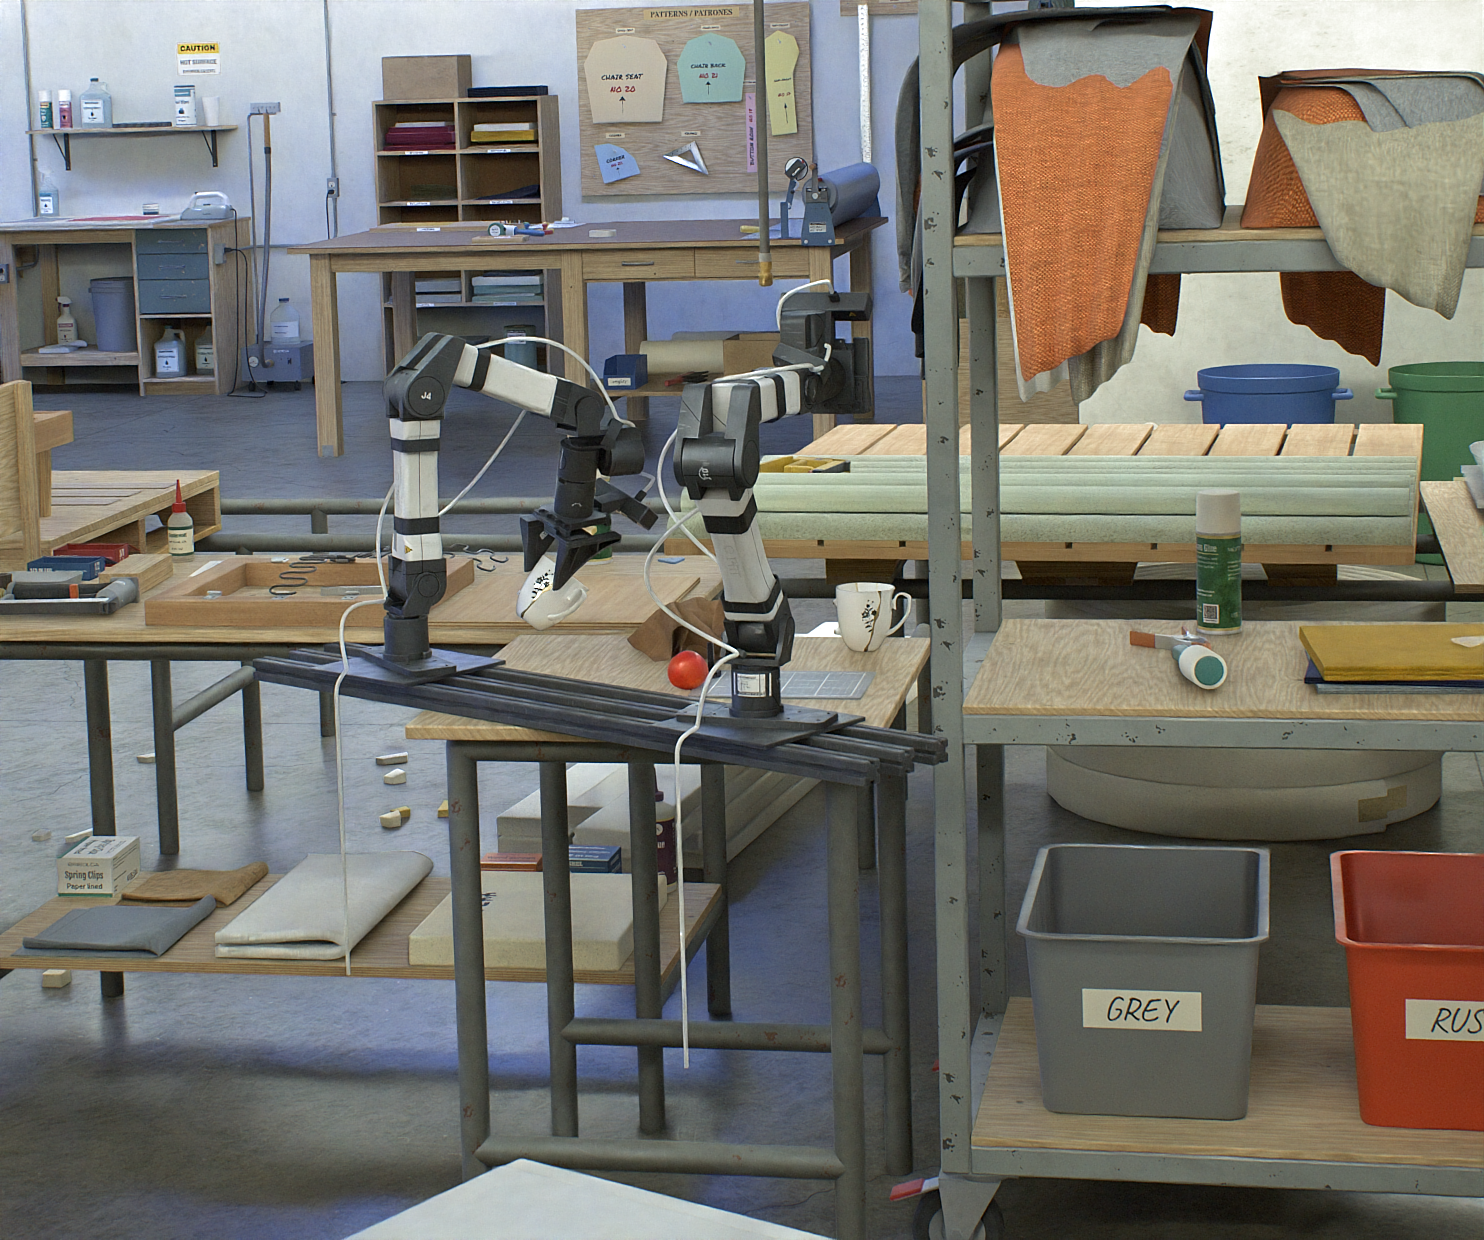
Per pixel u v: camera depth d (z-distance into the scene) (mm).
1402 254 3893
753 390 3738
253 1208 4599
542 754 4121
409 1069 5203
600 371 16176
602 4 15910
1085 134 3872
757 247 12829
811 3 15700
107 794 5621
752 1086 5063
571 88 16001
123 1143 4895
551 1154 4195
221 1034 5424
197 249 15864
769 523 5621
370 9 16152
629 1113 4953
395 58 15788
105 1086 5171
